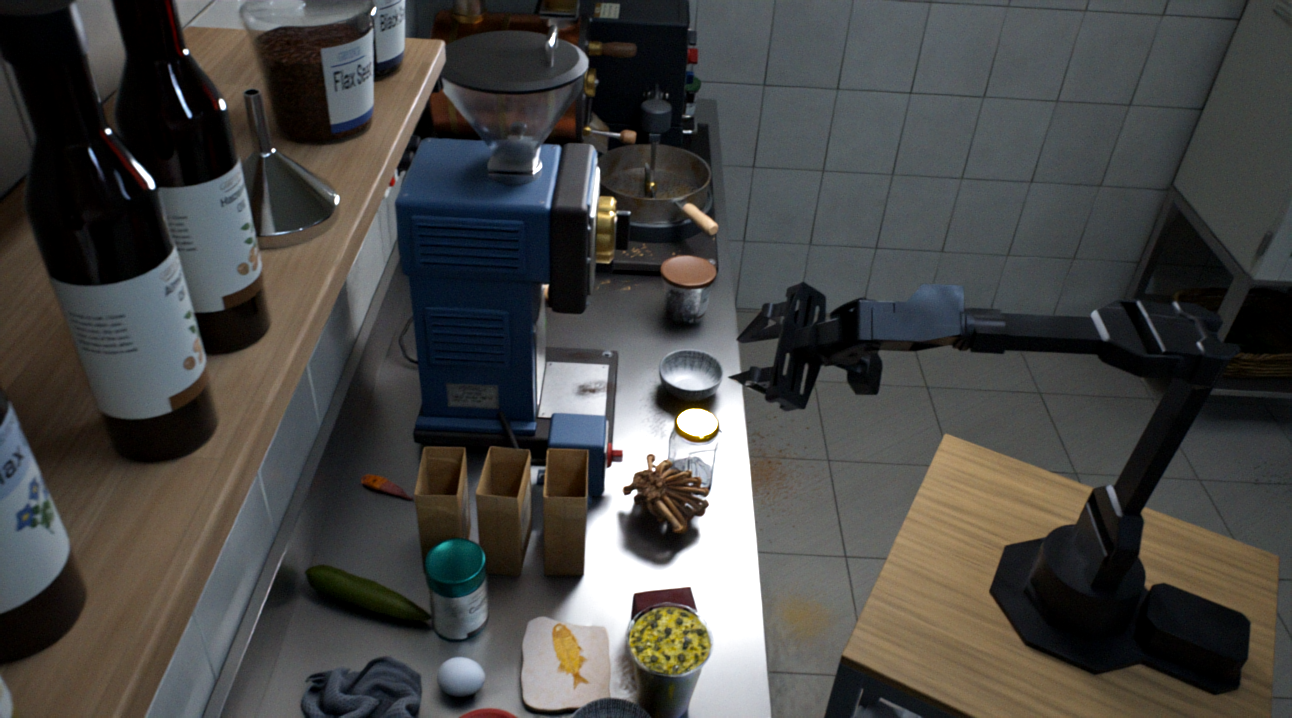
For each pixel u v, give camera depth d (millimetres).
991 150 2887
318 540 1373
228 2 1032
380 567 1348
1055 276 3138
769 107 2828
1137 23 2656
